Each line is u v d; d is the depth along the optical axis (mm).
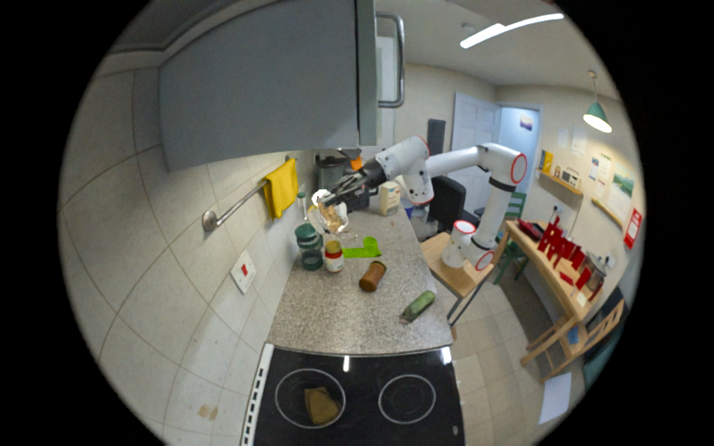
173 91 121
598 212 481
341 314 572
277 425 217
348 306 601
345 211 1002
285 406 278
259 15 91
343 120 158
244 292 385
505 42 568
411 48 1301
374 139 168
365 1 90
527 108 1280
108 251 67
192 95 131
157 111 127
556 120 864
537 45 334
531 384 453
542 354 636
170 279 178
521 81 1124
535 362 616
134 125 92
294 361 412
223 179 332
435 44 1086
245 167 417
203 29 76
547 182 1217
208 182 285
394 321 539
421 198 511
